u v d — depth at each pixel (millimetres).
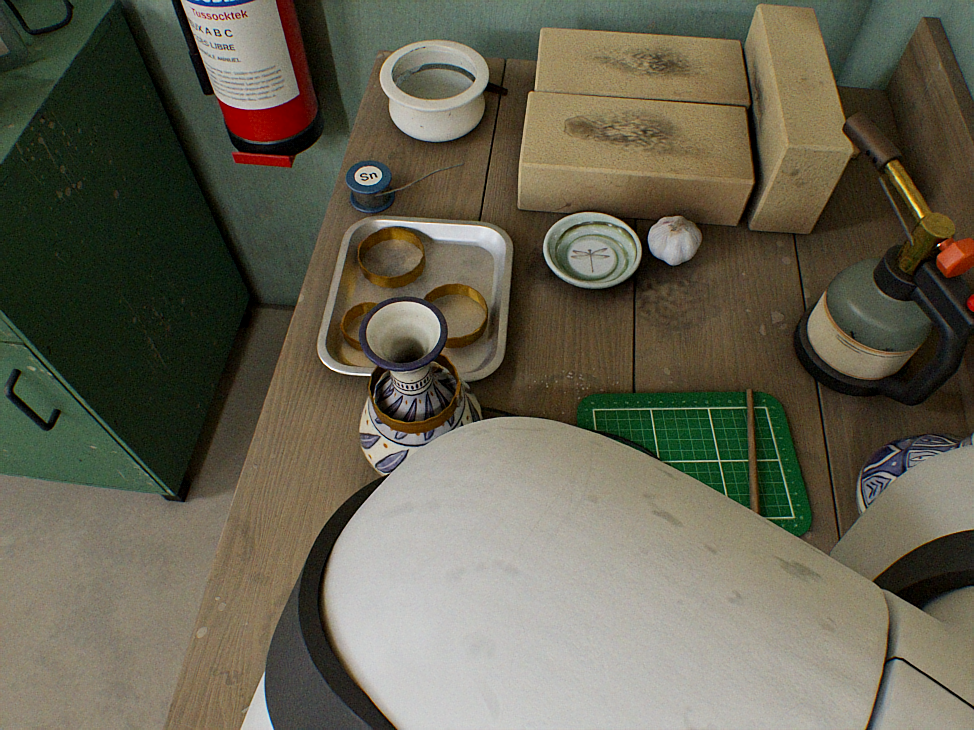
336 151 1312
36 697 1266
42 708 1256
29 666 1294
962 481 163
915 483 177
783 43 730
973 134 681
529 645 100
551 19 1054
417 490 119
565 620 100
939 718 94
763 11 761
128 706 1261
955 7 758
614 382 643
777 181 683
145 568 1397
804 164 663
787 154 655
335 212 752
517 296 695
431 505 115
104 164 1081
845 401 635
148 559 1406
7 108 918
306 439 610
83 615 1345
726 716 93
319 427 616
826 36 1028
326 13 1082
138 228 1193
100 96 1051
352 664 109
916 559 149
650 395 632
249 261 1613
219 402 1597
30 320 951
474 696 100
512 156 801
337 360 637
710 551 108
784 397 637
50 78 952
